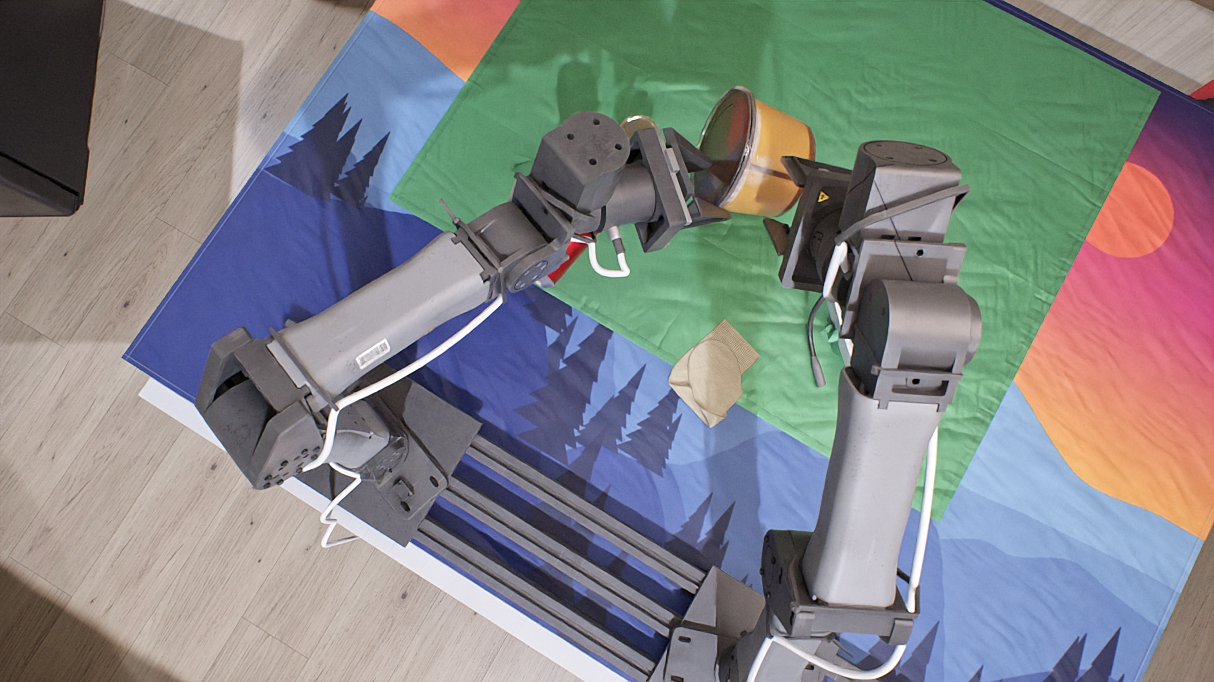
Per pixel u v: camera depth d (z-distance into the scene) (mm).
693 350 1027
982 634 968
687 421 1015
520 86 1099
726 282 1047
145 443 1845
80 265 1923
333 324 563
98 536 1808
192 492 1825
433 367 1029
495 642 1763
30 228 1940
